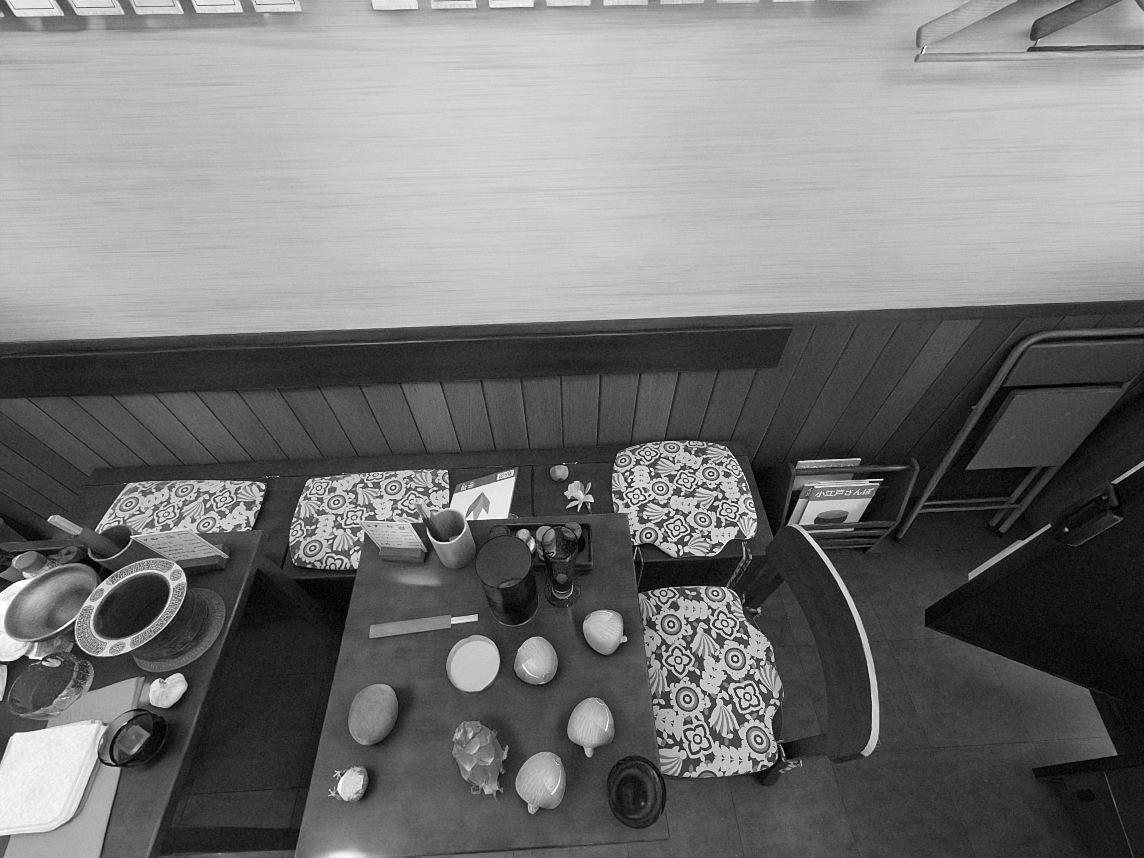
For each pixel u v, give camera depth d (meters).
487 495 1.454
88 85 0.821
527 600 0.967
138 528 1.436
